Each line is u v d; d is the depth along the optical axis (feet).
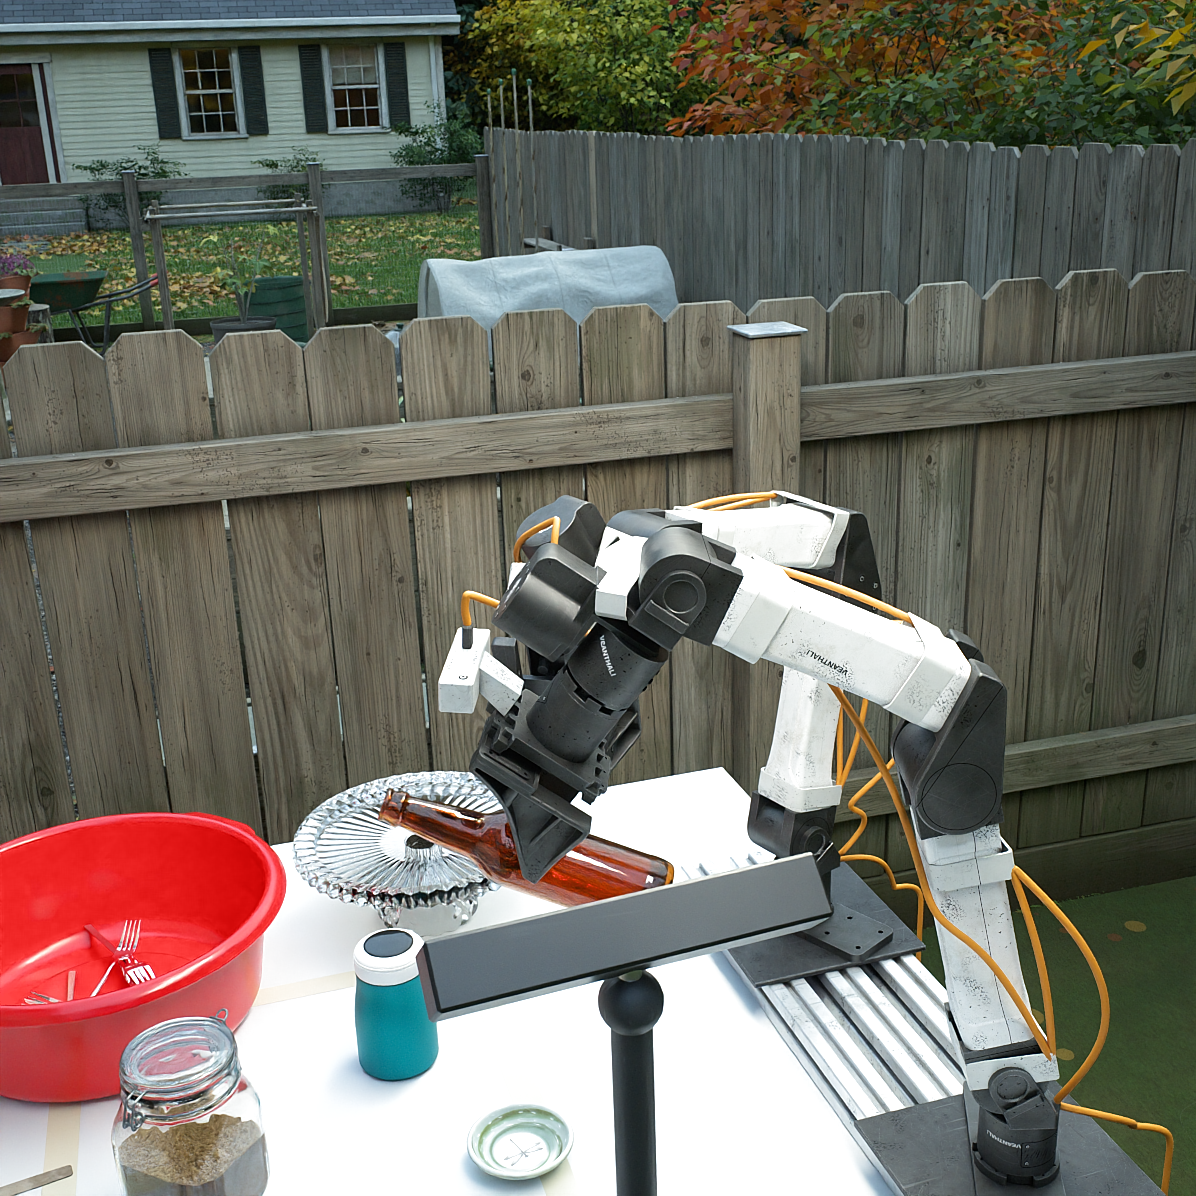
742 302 21.032
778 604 3.195
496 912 5.442
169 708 7.605
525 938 1.797
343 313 37.827
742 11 31.418
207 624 7.519
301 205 29.446
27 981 5.103
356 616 7.731
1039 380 8.279
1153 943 9.188
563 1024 4.761
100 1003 4.207
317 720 7.852
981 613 8.830
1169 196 11.588
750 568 3.262
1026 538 8.749
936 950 9.200
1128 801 9.626
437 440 7.413
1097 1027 8.387
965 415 8.218
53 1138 4.313
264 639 7.626
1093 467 8.724
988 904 3.480
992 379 8.193
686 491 8.034
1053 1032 3.537
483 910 5.459
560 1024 4.762
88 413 7.025
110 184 35.314
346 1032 4.762
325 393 7.313
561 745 3.353
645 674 3.282
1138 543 8.988
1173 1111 7.676
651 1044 1.916
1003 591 8.824
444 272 21.393
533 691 3.935
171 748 7.677
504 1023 4.777
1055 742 9.190
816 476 8.227
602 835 5.987
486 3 133.261
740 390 7.643
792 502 4.680
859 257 17.142
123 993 4.240
